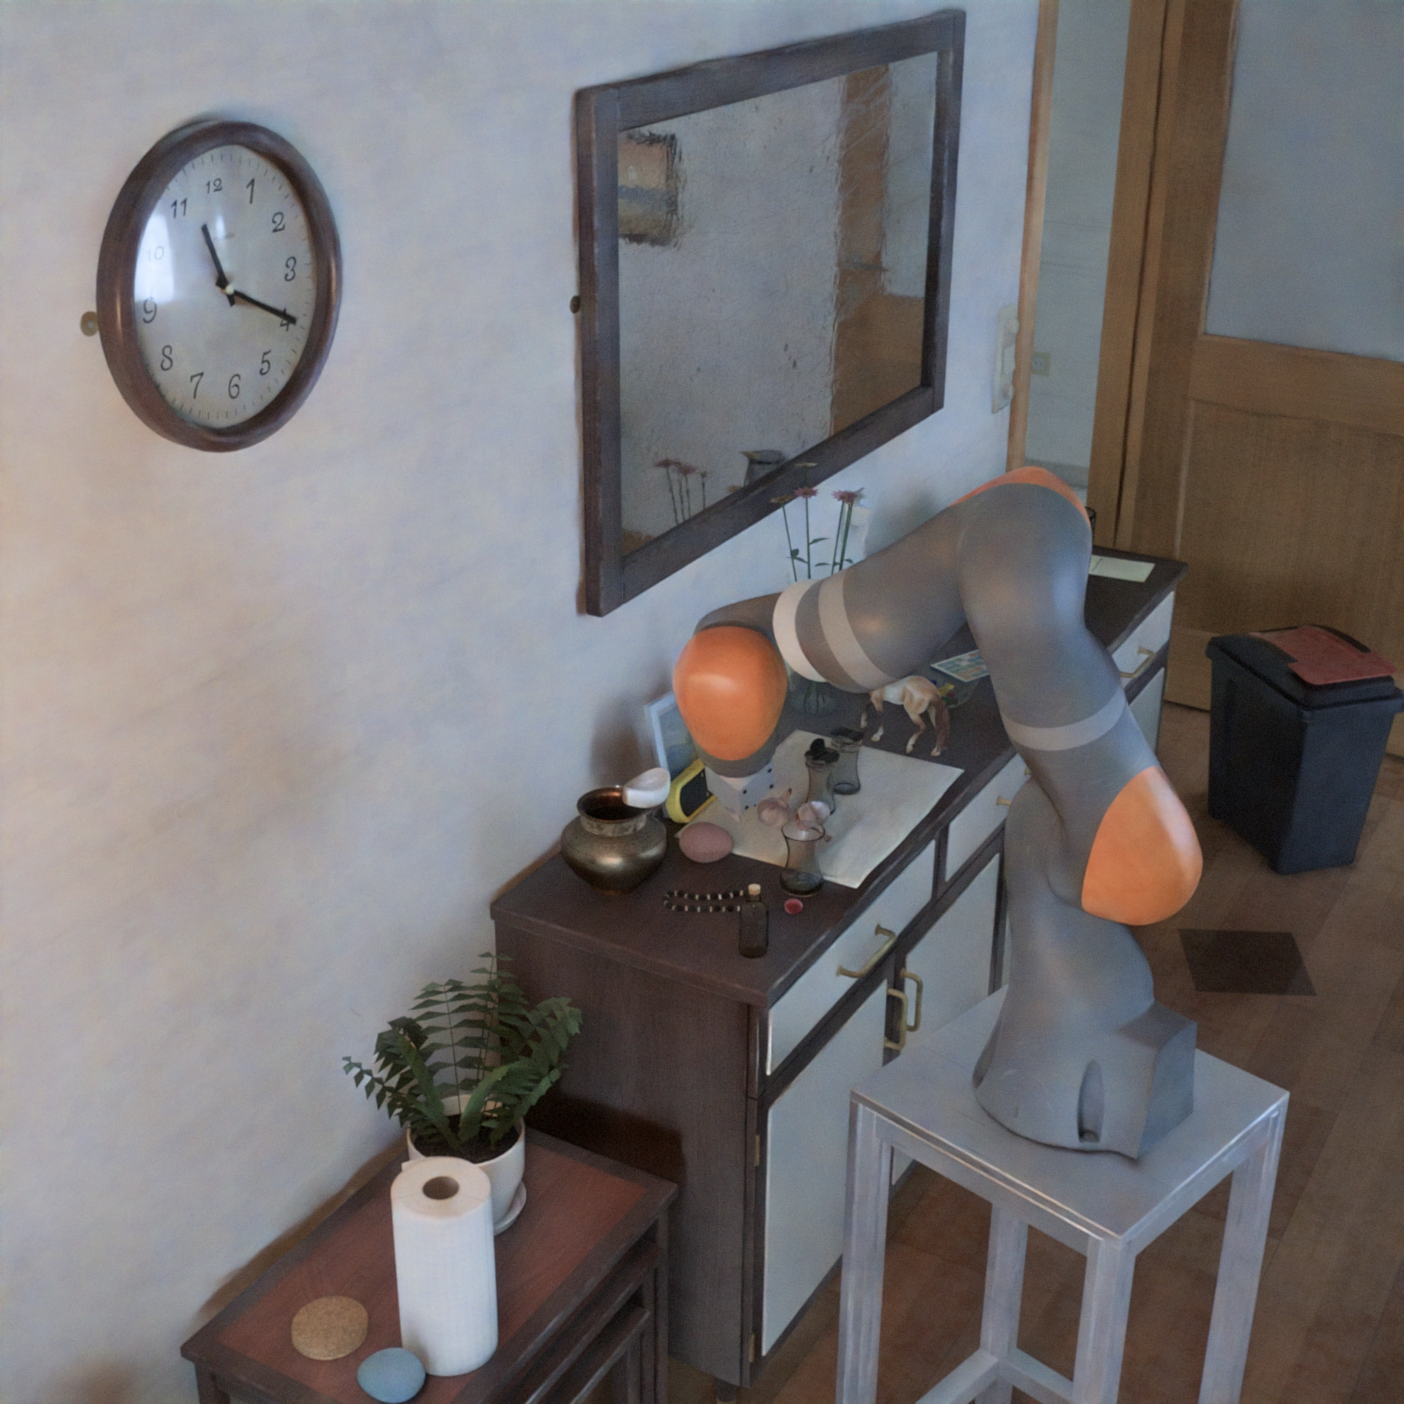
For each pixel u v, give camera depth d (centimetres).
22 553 190.4
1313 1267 327.8
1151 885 216.8
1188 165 476.3
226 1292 244.8
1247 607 509.0
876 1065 301.3
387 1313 236.2
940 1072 246.4
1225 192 475.3
